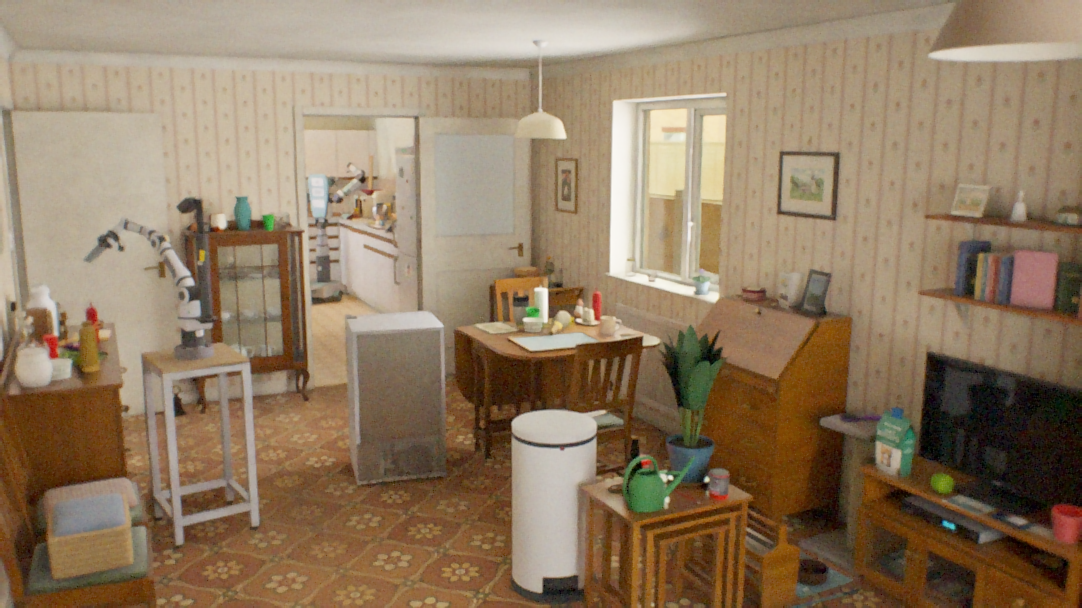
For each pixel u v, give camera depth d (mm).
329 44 5249
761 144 4706
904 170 3889
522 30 4554
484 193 6909
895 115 3909
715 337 3485
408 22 4258
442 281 6920
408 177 7918
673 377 3447
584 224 6475
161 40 5039
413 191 7825
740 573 3461
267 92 6184
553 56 5956
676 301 5515
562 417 3712
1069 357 3281
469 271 6974
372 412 4723
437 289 6919
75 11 3890
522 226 7034
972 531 3292
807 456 4214
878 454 3635
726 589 3441
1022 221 3285
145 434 5620
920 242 3843
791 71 4463
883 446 3604
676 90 5344
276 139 6263
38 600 2769
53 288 5626
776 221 4649
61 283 5643
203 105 6015
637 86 5716
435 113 6744
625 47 5359
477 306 7045
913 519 3510
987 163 3523
